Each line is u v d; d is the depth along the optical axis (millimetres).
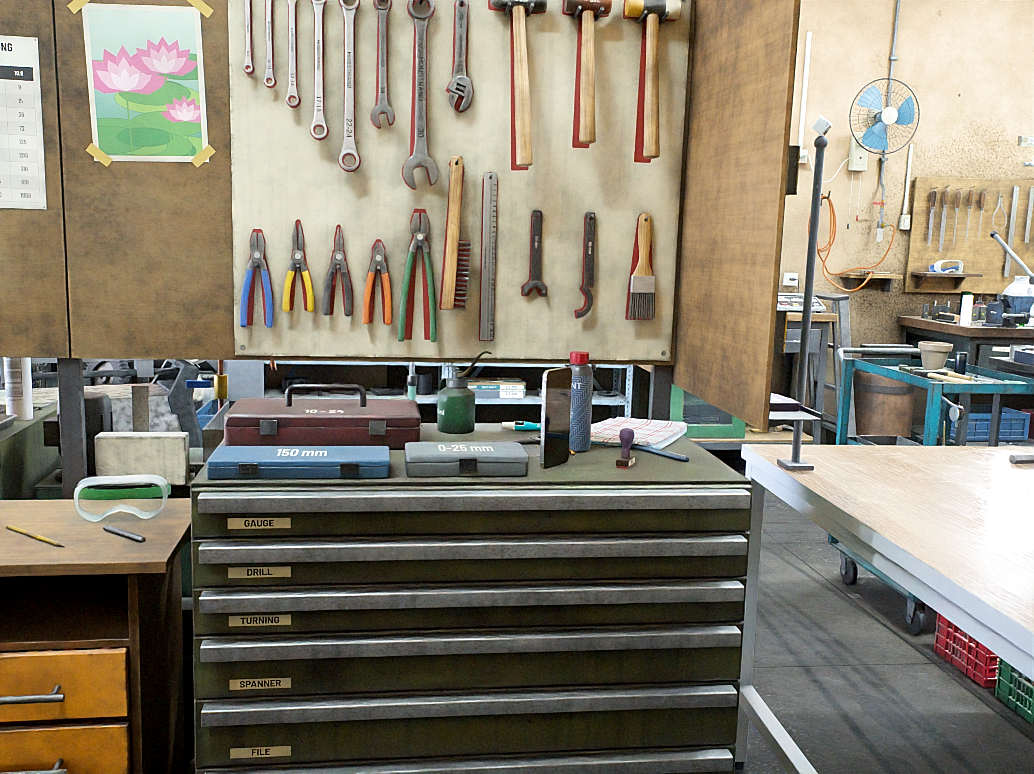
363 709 1484
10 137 1764
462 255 1900
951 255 5755
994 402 3849
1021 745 2570
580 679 1551
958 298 5840
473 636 1498
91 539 1643
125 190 1804
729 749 1606
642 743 1583
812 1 5444
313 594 1448
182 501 1880
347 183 1850
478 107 1860
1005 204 5748
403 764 1527
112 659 1573
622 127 1902
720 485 1539
